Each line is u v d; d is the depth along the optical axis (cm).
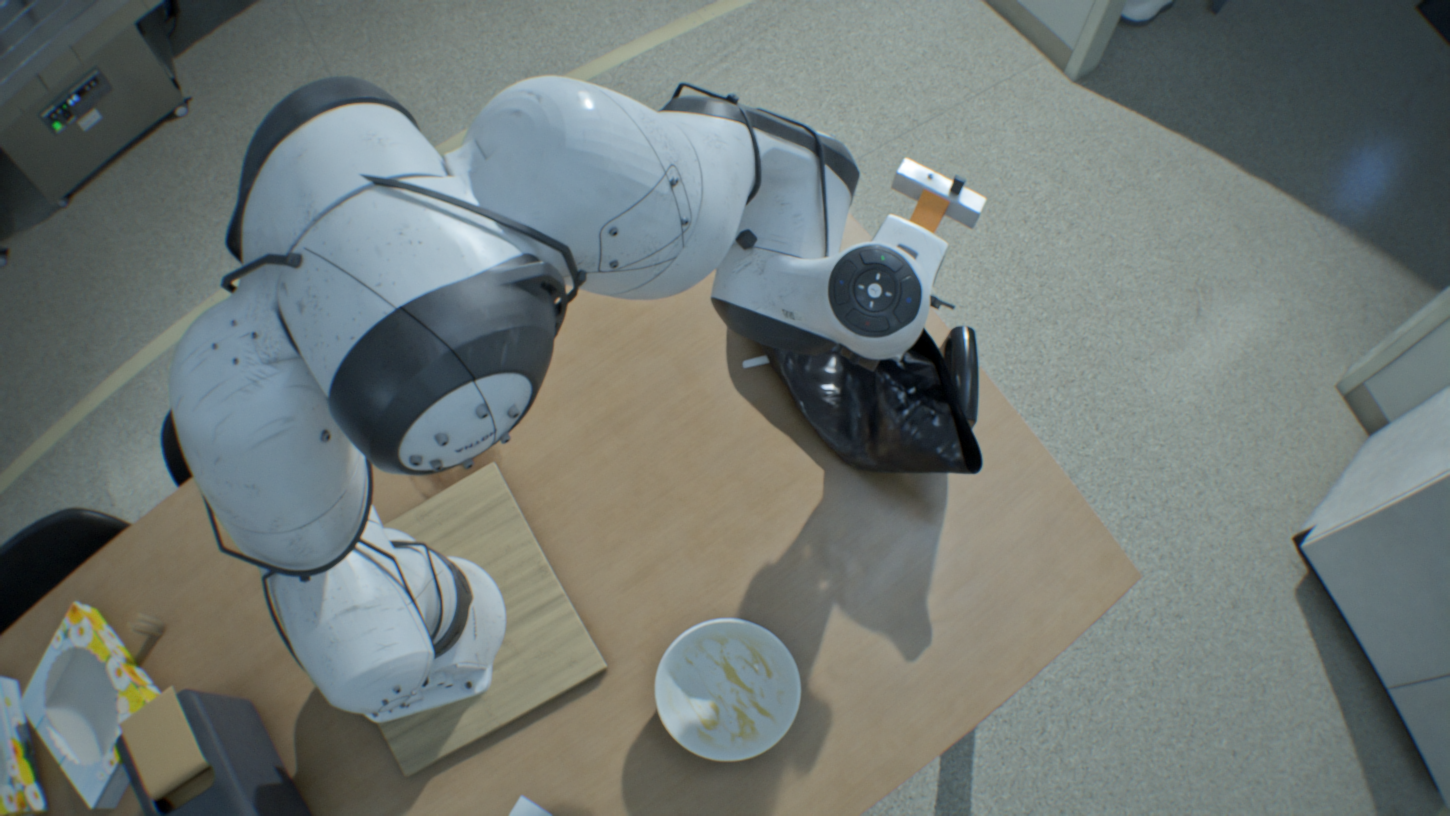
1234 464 180.6
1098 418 184.3
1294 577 170.7
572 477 101.7
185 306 191.6
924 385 94.6
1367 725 156.7
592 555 98.5
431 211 36.6
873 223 200.8
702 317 109.4
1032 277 196.7
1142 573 171.6
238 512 41.9
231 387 36.8
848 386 102.9
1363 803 149.5
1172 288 196.9
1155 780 155.3
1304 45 235.8
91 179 208.0
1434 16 255.3
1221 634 166.4
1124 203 205.6
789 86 215.6
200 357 36.9
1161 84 222.2
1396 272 202.7
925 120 212.6
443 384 34.2
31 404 181.0
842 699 93.0
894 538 99.7
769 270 68.5
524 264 38.2
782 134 60.9
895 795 155.7
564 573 97.7
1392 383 168.5
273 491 40.8
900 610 96.7
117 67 182.3
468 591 84.3
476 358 34.8
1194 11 236.4
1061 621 96.2
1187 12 235.8
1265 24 237.7
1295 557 172.4
